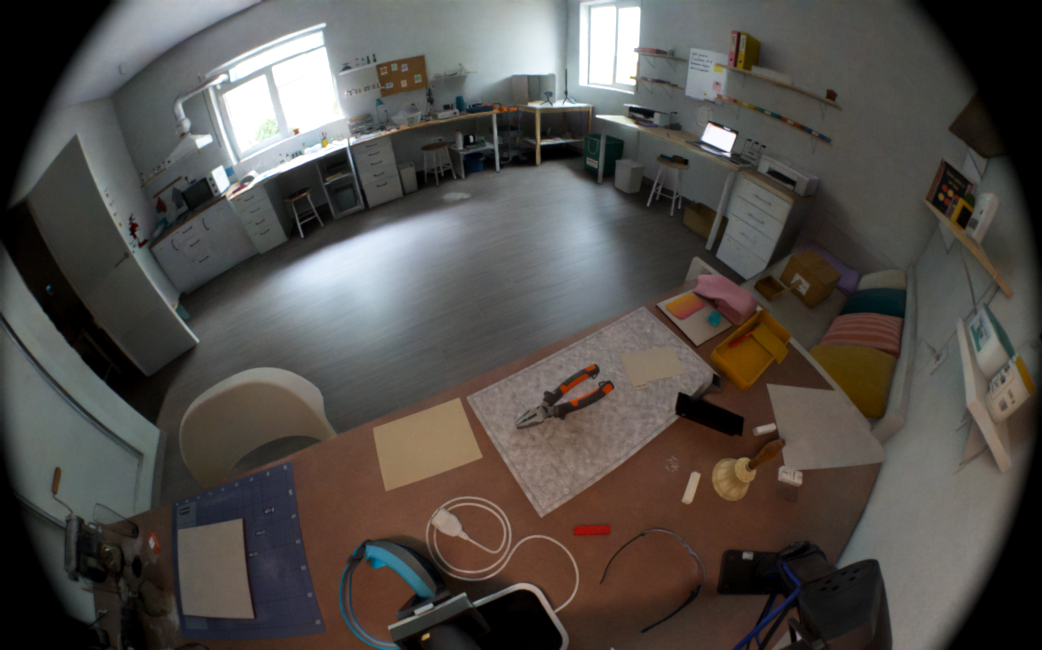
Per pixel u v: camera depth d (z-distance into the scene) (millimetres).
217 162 2013
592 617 325
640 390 573
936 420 235
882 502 280
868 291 973
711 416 522
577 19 2511
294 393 574
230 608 261
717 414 511
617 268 2044
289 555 365
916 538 130
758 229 1672
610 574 367
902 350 549
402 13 1963
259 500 424
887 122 677
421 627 228
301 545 381
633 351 635
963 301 251
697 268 937
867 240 1227
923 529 126
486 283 1978
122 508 578
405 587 359
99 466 521
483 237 2361
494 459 503
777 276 1291
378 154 2600
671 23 1686
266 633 256
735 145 1958
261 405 560
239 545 350
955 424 162
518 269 2062
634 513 427
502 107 3029
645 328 677
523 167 3485
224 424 523
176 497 947
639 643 287
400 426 546
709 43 1544
